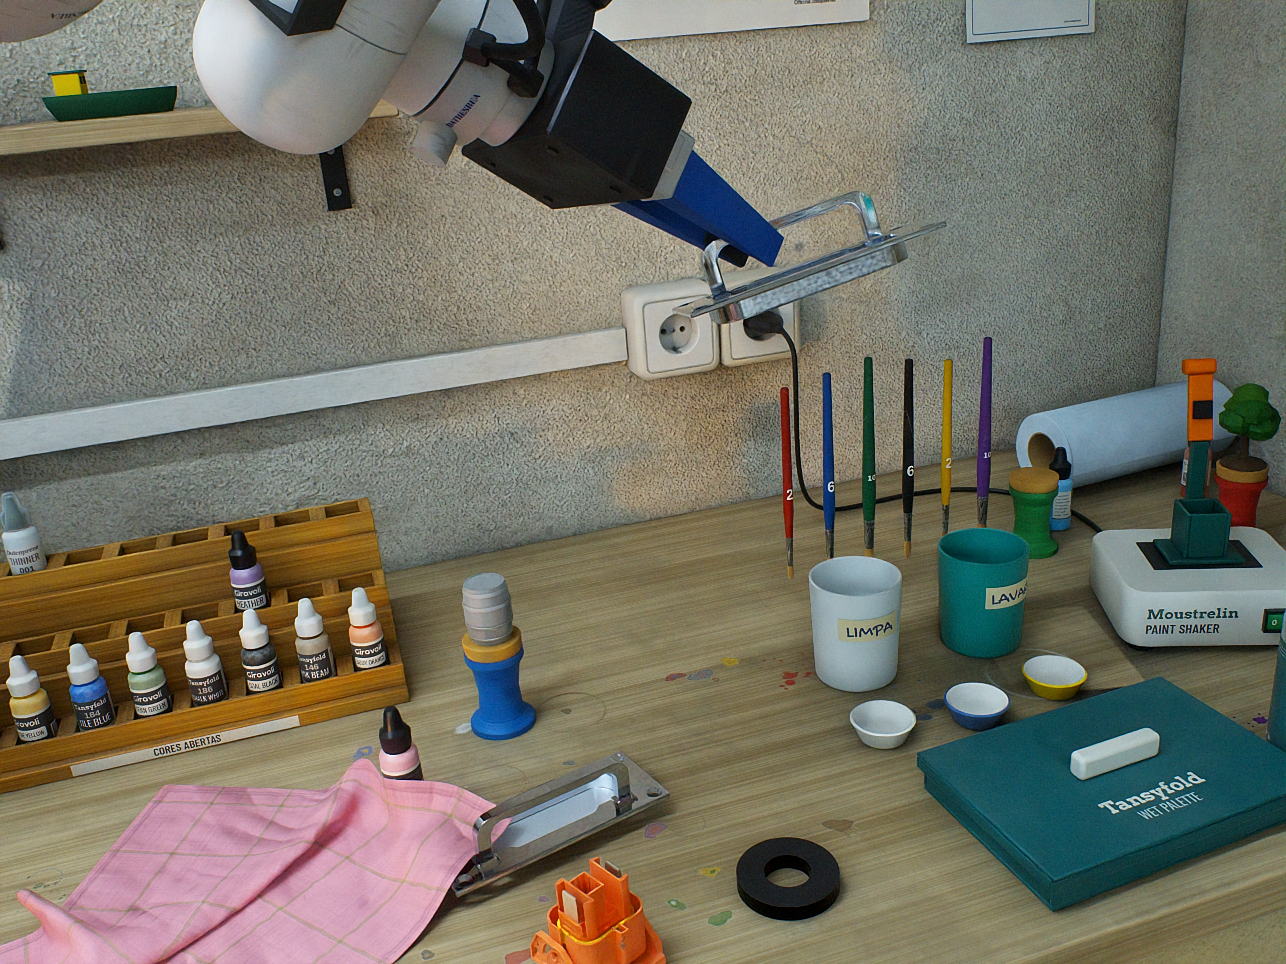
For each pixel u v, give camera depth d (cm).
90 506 101.2
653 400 114.5
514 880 68.5
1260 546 90.4
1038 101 116.9
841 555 106.7
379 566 94.7
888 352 121.0
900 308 119.7
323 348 103.0
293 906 67.6
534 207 104.7
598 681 89.1
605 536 115.0
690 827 71.9
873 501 93.6
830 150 111.7
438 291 104.5
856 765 76.5
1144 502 112.6
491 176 102.6
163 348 98.8
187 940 64.8
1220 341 122.0
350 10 42.5
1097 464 112.6
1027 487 101.1
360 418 106.1
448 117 54.0
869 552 95.3
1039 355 127.0
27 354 95.7
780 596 100.0
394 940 64.3
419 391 105.3
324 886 69.0
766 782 75.6
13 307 94.2
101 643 85.4
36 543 87.5
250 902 68.2
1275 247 112.9
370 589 90.5
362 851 71.8
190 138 94.2
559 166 56.8
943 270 119.8
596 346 109.2
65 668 85.2
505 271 105.8
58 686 84.7
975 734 74.1
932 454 126.9
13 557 86.9
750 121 108.3
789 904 63.5
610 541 113.8
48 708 82.0
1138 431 114.0
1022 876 64.8
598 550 112.0
